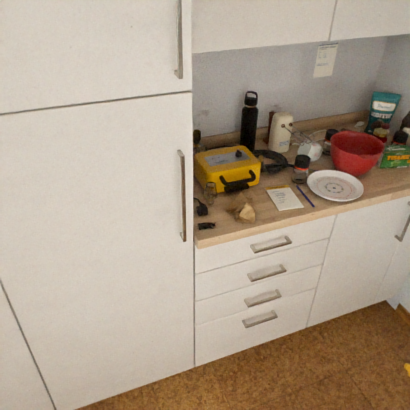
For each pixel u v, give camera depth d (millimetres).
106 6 829
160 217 1209
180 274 1391
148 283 1356
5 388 1387
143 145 1047
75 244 1148
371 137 1649
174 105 1015
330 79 1874
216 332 1684
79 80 894
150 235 1235
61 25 818
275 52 1686
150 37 898
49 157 970
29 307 1218
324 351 1972
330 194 1504
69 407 1595
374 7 1358
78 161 1004
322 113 1974
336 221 1555
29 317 1241
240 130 1746
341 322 2116
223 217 1393
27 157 950
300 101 1881
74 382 1514
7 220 1024
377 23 1400
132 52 902
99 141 995
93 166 1028
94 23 839
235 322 1695
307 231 1522
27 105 883
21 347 1303
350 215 1566
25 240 1078
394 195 1549
